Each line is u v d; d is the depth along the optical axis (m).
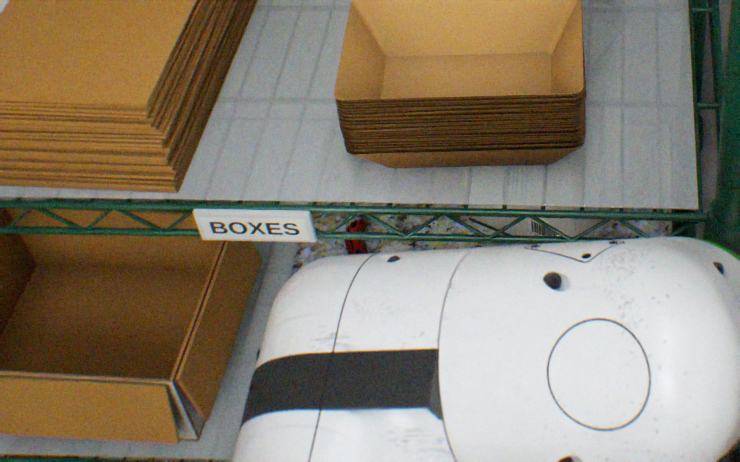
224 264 1.152
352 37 0.832
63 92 0.805
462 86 0.836
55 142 0.828
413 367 0.499
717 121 0.911
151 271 1.266
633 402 0.466
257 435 0.512
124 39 0.841
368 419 0.502
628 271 0.490
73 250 1.258
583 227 1.221
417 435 0.503
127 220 1.211
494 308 0.499
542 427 0.482
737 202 0.778
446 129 0.796
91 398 1.068
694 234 1.260
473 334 0.496
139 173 0.845
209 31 0.893
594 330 0.477
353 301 0.528
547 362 0.480
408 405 0.490
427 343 0.503
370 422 0.502
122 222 1.215
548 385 0.479
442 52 0.861
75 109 0.801
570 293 0.491
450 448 0.502
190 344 1.081
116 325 1.219
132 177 0.845
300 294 0.547
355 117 0.791
